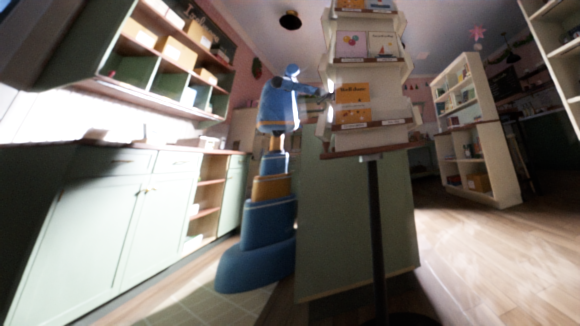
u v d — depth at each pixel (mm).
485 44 4727
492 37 4447
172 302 1016
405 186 1140
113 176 1012
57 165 801
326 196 1023
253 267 1132
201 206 1885
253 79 3459
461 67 2987
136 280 1063
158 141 1384
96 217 908
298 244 910
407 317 755
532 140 3517
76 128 1078
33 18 915
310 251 910
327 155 639
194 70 1870
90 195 891
